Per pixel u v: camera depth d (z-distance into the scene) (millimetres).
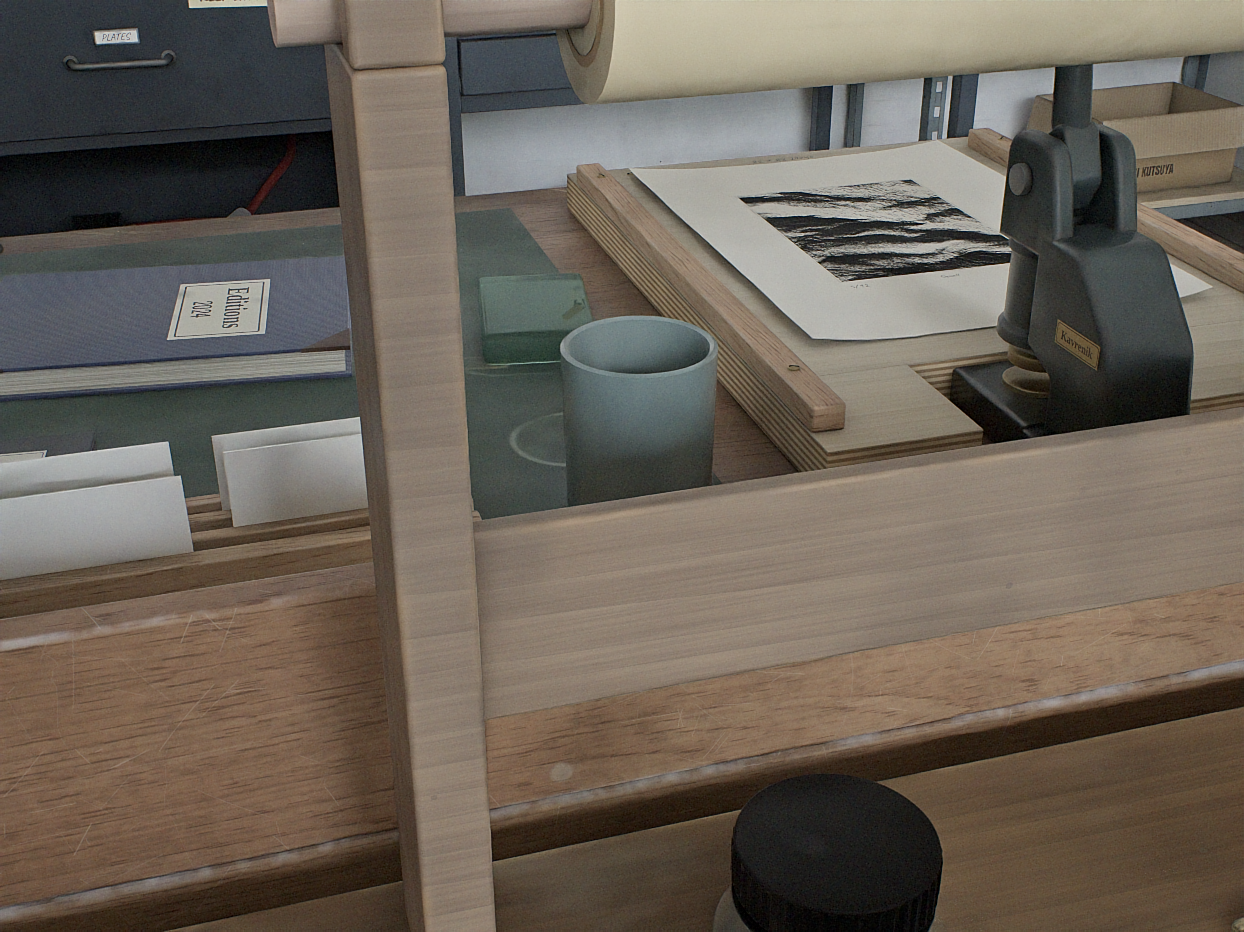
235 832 552
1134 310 767
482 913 461
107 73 2266
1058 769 589
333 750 548
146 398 921
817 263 1042
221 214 2982
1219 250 1016
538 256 1148
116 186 2901
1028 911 521
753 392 884
